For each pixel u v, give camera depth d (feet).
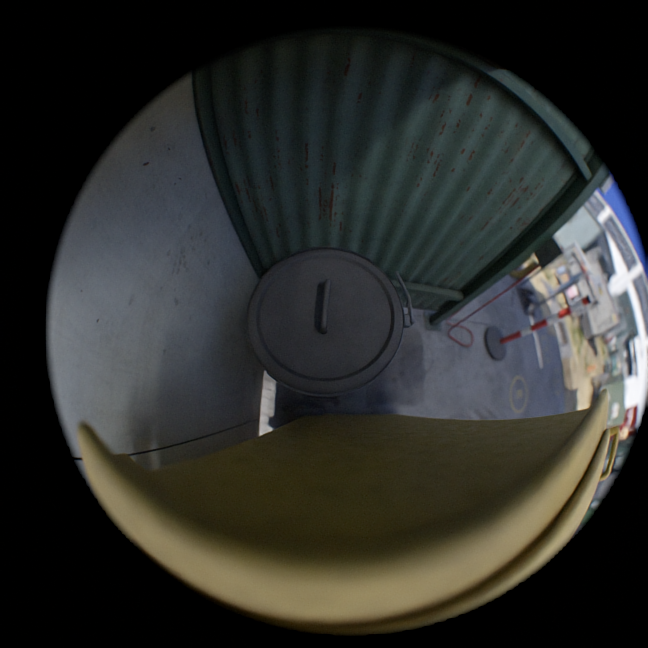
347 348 1.385
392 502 0.285
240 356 2.057
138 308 0.557
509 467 0.294
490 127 0.477
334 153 0.994
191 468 0.264
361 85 0.424
